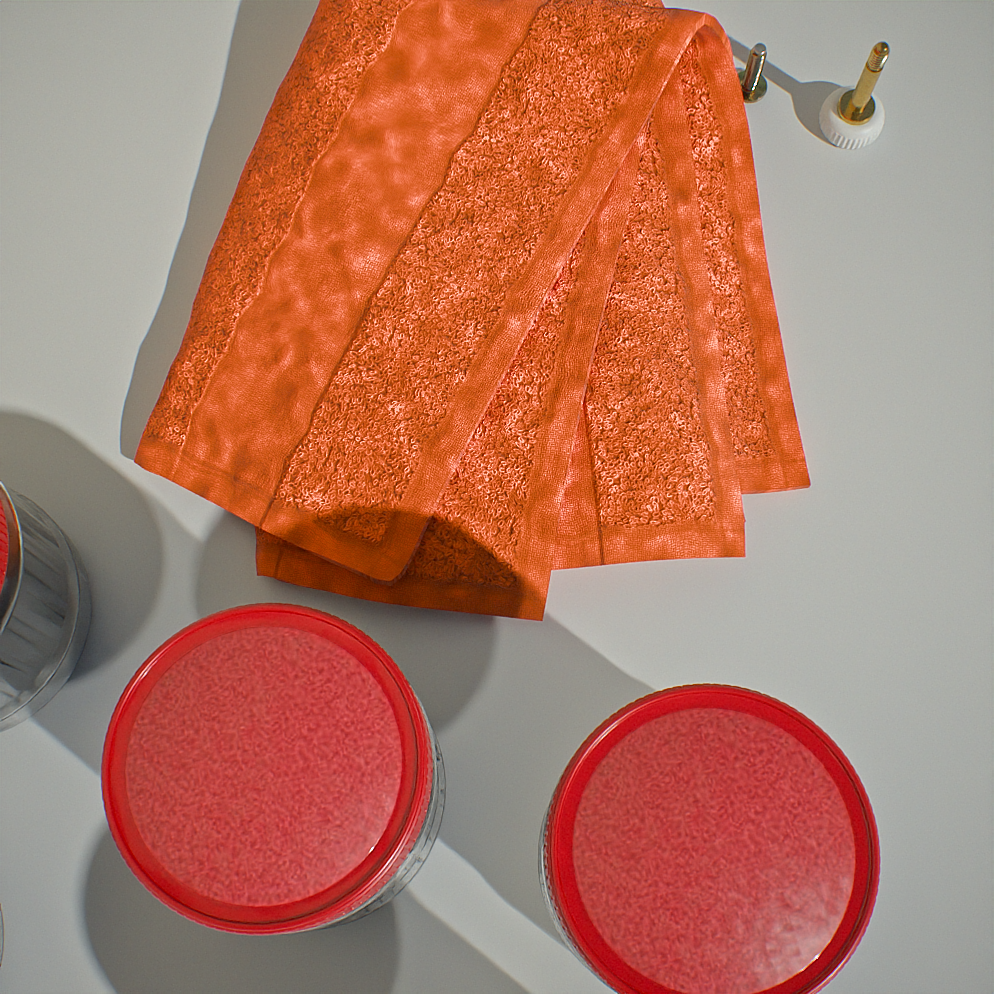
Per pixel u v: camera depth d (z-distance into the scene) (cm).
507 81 51.8
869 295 53.5
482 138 51.6
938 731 49.3
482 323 49.8
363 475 49.0
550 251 50.5
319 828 37.5
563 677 49.9
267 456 49.8
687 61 52.9
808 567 50.8
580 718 49.5
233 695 38.4
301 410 49.7
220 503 50.4
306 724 38.2
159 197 54.8
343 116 51.5
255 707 38.3
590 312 50.0
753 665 49.9
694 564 50.9
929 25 56.5
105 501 51.7
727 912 36.8
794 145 55.2
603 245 50.9
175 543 51.2
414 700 38.4
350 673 38.5
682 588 50.7
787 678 49.8
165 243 54.3
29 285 53.9
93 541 51.3
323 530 49.0
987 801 48.7
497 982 47.3
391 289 50.1
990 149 55.0
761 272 53.3
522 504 48.6
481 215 51.0
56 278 53.9
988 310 53.3
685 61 52.9
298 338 50.4
